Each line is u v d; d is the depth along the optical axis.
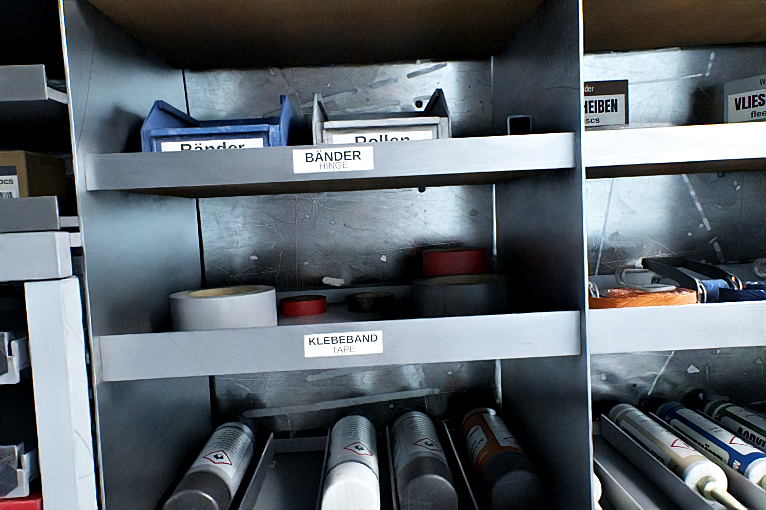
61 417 0.494
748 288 0.685
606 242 0.904
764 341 0.556
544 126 0.628
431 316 0.648
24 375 0.847
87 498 0.512
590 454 0.546
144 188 0.573
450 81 0.860
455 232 0.896
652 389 0.930
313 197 0.884
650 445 0.774
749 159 0.598
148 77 0.703
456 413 0.925
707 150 0.543
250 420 0.917
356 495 0.651
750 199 0.903
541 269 0.665
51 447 0.495
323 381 0.916
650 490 0.731
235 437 0.804
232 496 0.705
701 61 0.866
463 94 0.865
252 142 0.606
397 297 0.888
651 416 0.900
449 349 0.549
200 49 0.721
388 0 0.586
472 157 0.537
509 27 0.694
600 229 0.901
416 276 0.902
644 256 0.908
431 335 0.548
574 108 0.539
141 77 0.680
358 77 0.855
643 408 0.932
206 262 0.890
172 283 0.748
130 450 0.597
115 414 0.567
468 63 0.856
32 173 0.590
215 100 0.855
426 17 0.643
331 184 0.660
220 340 0.543
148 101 0.698
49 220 0.485
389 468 0.810
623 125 0.772
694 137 0.541
